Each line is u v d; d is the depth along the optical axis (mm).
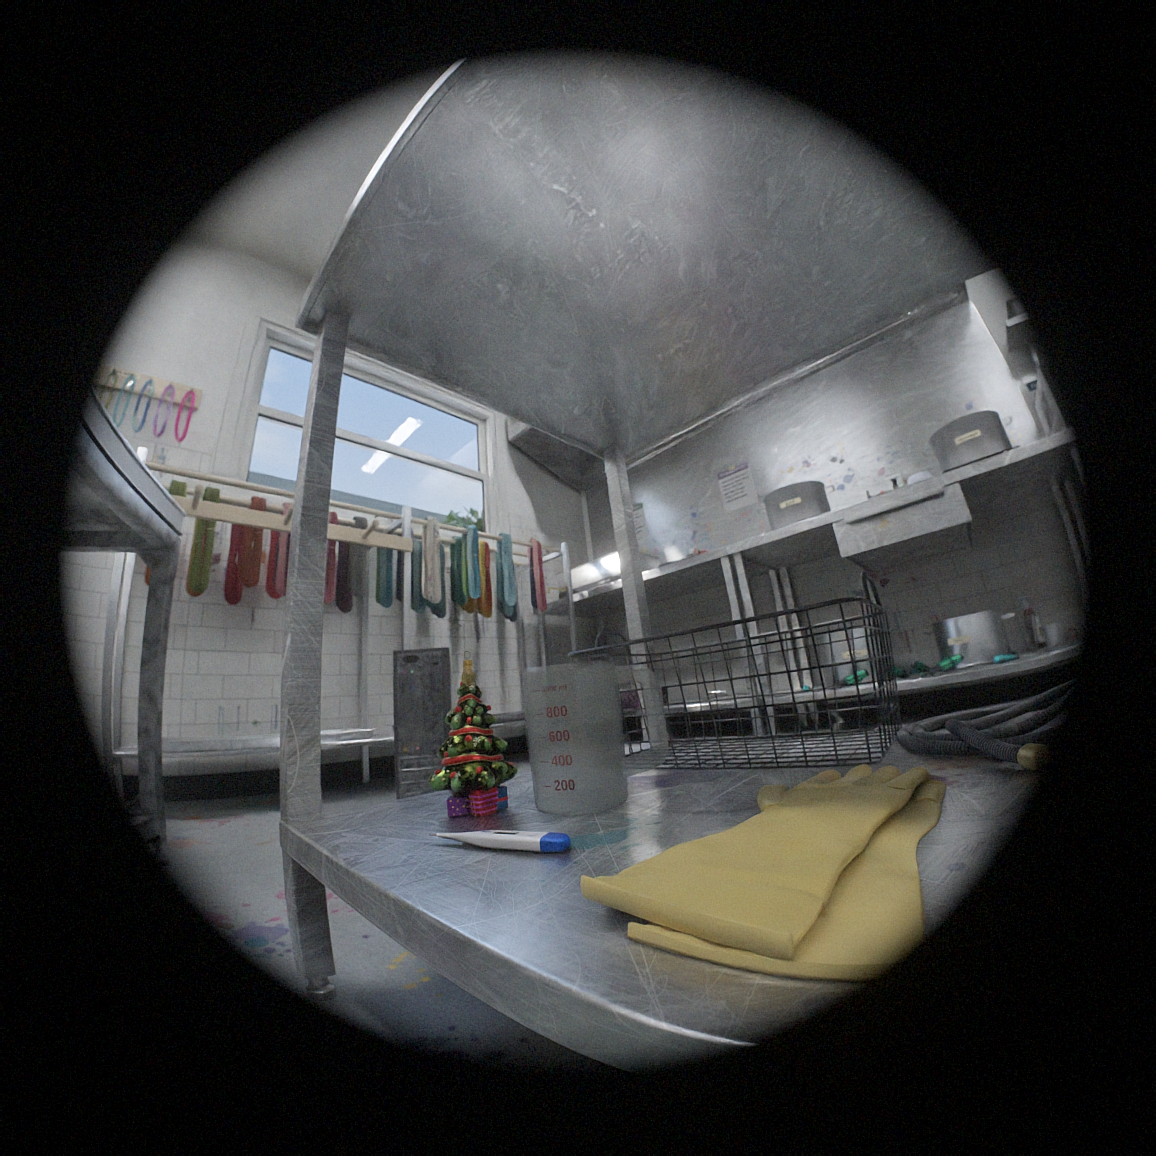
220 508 1429
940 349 2058
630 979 143
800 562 2423
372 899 255
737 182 488
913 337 2159
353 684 2099
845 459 2365
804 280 640
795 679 2347
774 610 2545
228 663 1743
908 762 391
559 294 639
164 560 888
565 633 3217
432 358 733
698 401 930
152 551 902
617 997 133
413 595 2131
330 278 557
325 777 1888
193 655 1655
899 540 1572
